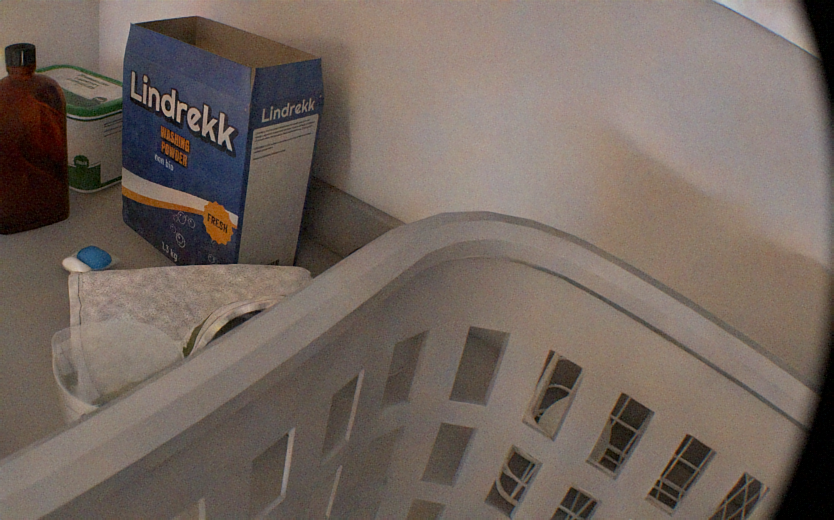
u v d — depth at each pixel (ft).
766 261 0.983
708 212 1.122
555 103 1.432
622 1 1.158
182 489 0.585
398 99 1.857
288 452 0.735
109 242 2.230
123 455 0.475
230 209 1.785
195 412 0.521
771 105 0.878
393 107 1.883
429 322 0.857
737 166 1.014
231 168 1.724
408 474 0.994
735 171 1.023
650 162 1.241
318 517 1.283
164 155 1.976
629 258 1.366
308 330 0.613
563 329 0.796
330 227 2.197
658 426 0.672
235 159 1.698
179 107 1.833
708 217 1.125
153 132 1.988
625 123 1.273
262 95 1.597
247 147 1.653
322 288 0.656
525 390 0.858
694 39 1.021
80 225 2.319
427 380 0.908
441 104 1.738
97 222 2.342
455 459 1.409
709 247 1.139
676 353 0.645
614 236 1.392
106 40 2.974
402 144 1.904
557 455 0.822
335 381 0.741
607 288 0.714
